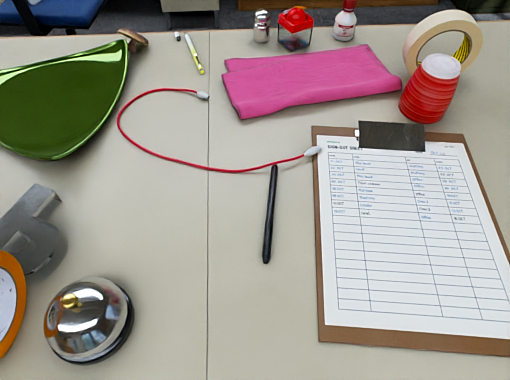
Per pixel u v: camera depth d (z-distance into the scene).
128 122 0.564
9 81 0.610
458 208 0.463
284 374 0.351
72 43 0.696
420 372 0.352
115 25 2.550
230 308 0.390
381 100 0.595
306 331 0.376
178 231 0.447
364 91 0.587
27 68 0.630
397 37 0.708
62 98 0.586
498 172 0.503
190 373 0.352
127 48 0.635
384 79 0.595
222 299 0.396
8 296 0.372
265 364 0.357
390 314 0.382
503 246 0.431
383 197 0.473
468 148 0.526
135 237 0.442
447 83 0.507
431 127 0.557
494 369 0.354
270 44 0.692
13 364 0.357
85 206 0.469
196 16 2.621
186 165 0.511
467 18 0.537
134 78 0.630
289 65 0.633
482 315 0.382
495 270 0.412
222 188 0.487
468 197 0.473
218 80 0.626
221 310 0.389
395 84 0.593
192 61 0.660
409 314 0.382
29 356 0.361
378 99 0.596
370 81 0.600
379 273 0.410
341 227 0.446
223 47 0.687
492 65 0.652
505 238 0.441
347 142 0.533
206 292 0.401
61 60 0.644
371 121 0.534
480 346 0.364
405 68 0.647
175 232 0.446
